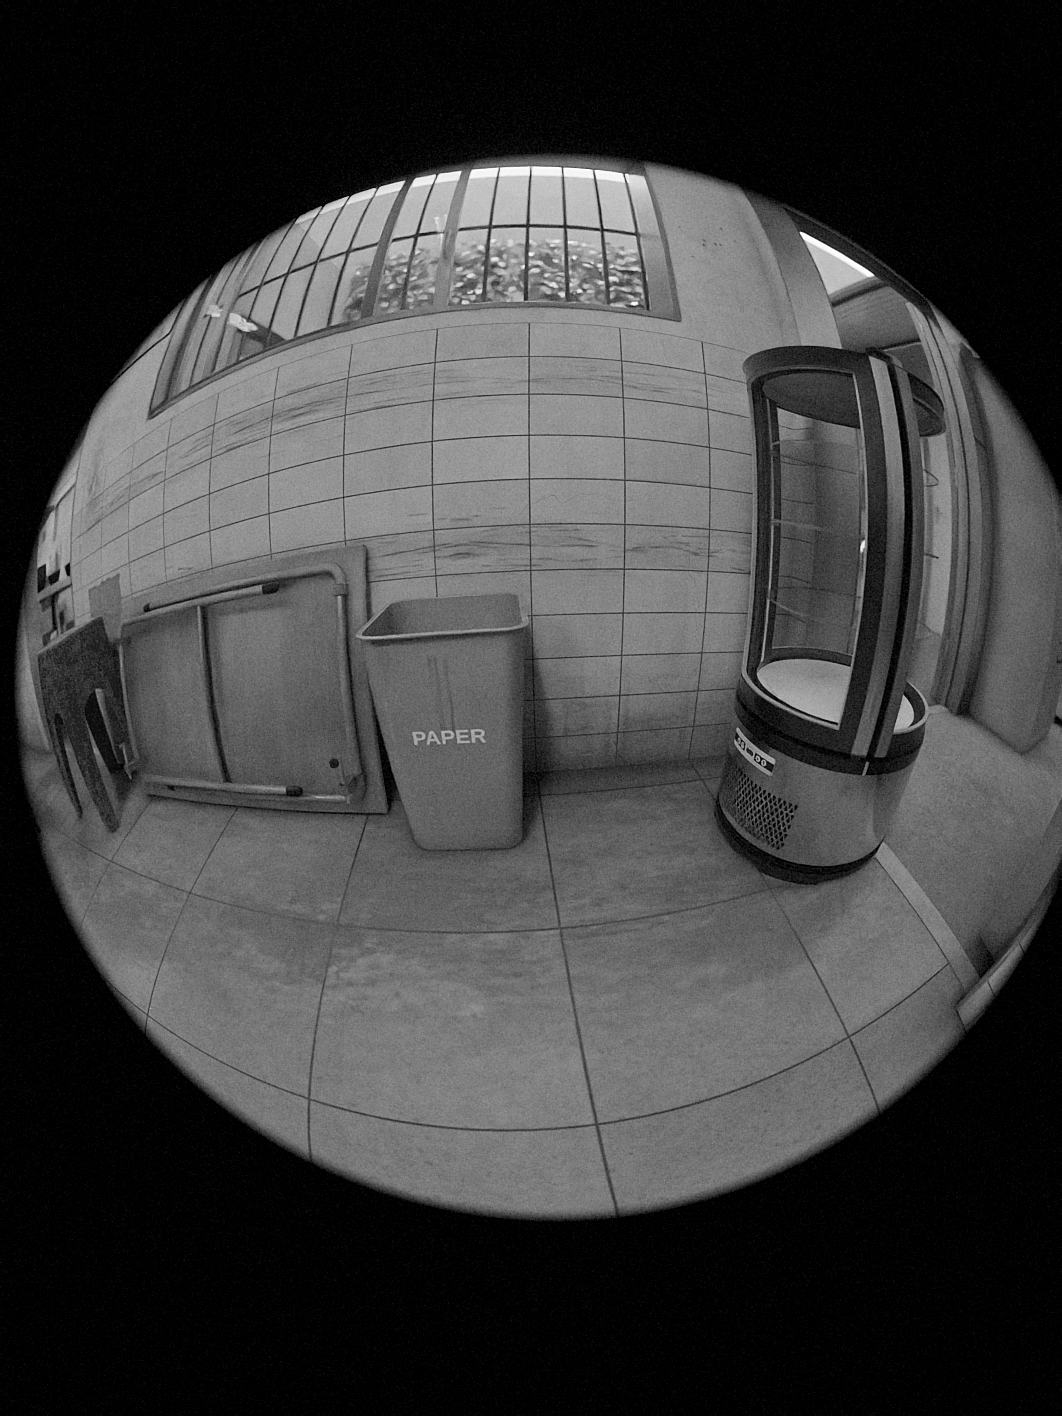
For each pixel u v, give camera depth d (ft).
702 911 2.326
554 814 3.264
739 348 2.516
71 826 1.930
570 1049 1.523
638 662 3.497
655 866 2.725
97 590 2.458
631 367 2.584
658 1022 1.640
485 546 3.031
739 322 2.399
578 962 2.049
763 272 2.094
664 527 3.105
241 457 2.439
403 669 2.287
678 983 1.861
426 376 2.467
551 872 2.711
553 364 2.536
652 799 3.400
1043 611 2.486
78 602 2.405
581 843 2.966
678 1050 1.457
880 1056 0.963
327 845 2.806
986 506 3.148
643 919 2.316
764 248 1.830
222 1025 1.160
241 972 1.595
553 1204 0.559
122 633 2.494
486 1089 1.276
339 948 1.988
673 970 1.948
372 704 3.062
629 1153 0.884
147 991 1.017
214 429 2.256
